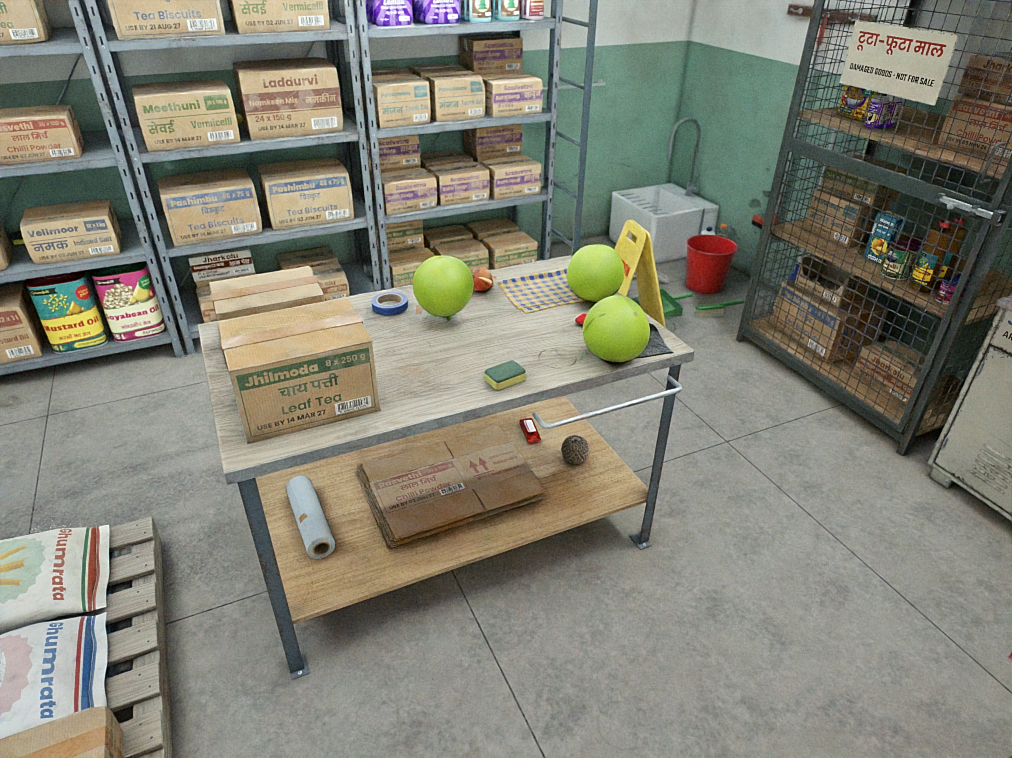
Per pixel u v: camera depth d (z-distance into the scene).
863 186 2.929
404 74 3.420
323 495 2.281
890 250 2.758
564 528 2.179
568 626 2.124
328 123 3.161
